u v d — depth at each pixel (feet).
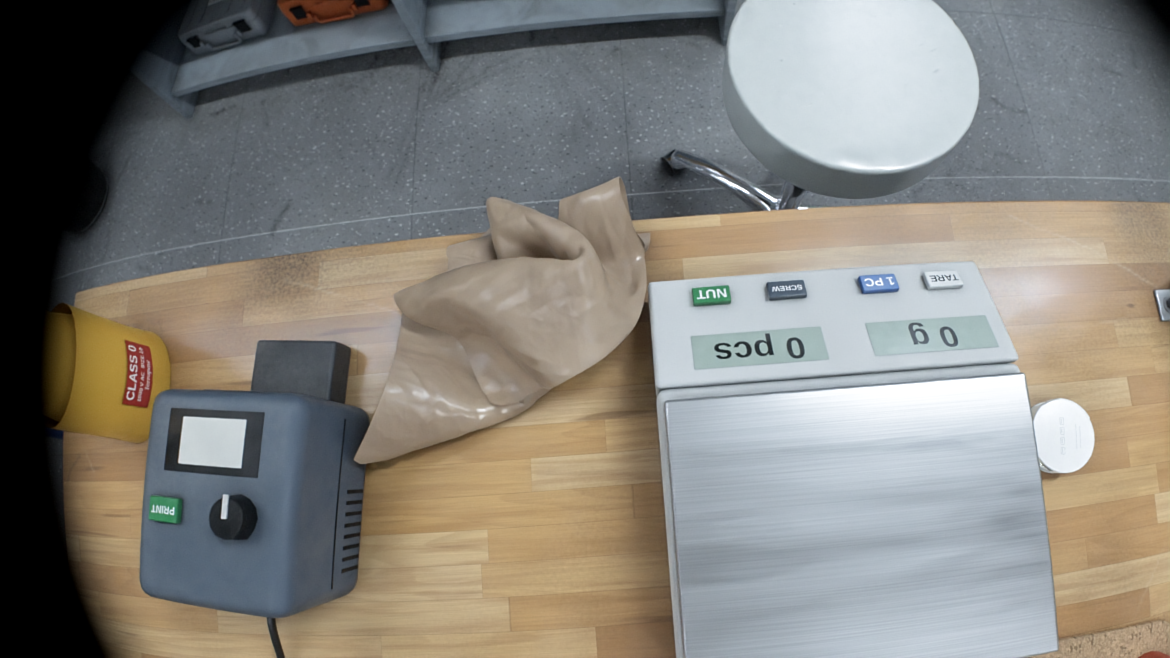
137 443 1.492
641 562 1.439
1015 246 1.585
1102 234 1.594
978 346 1.297
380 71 5.035
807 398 1.232
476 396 1.449
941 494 1.196
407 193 4.806
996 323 1.332
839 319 1.350
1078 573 1.424
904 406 1.229
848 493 1.197
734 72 2.552
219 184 4.853
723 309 1.376
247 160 4.892
